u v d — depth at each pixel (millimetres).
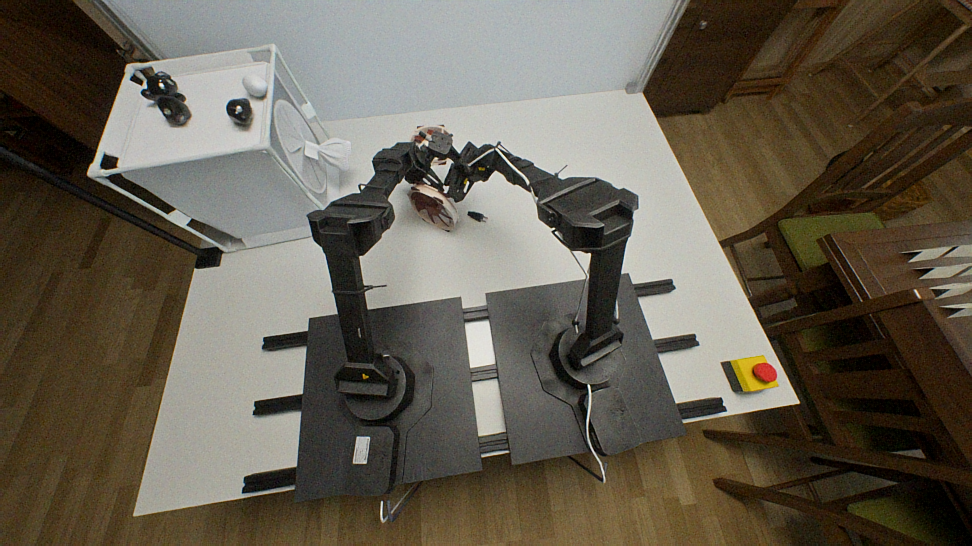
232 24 758
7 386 1465
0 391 1457
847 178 1126
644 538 1227
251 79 616
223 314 776
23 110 1637
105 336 1558
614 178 940
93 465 1336
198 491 629
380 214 457
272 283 809
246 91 666
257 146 570
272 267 827
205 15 734
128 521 1257
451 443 629
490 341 746
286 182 690
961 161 1976
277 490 629
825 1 1723
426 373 675
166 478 638
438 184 786
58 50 1112
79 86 1157
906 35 2167
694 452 1344
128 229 1806
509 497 1283
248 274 819
